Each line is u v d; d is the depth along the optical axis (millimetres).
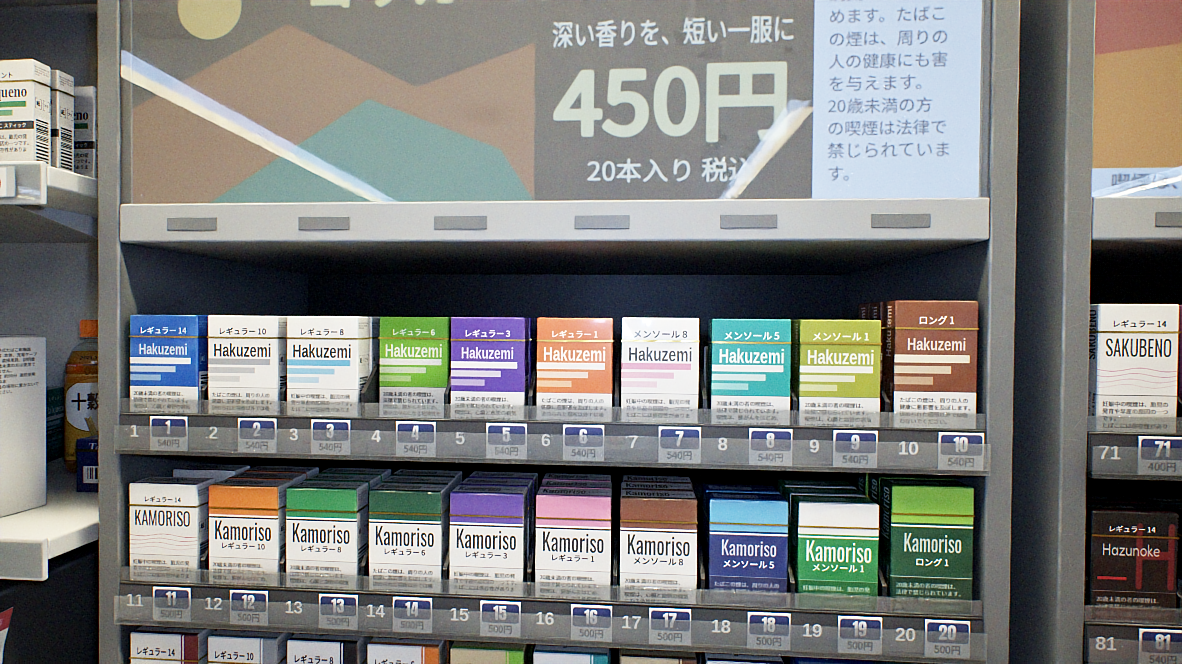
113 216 474
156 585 476
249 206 466
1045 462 439
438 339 483
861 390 437
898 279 567
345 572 468
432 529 462
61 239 748
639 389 449
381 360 487
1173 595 423
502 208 451
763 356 442
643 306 729
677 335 447
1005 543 427
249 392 472
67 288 799
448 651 486
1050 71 438
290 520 471
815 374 439
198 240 470
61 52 796
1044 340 441
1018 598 468
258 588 469
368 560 474
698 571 462
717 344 444
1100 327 424
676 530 448
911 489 435
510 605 452
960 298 462
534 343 496
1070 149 421
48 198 502
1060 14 428
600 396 451
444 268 669
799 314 715
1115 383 424
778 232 436
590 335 451
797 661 448
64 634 562
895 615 434
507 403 457
